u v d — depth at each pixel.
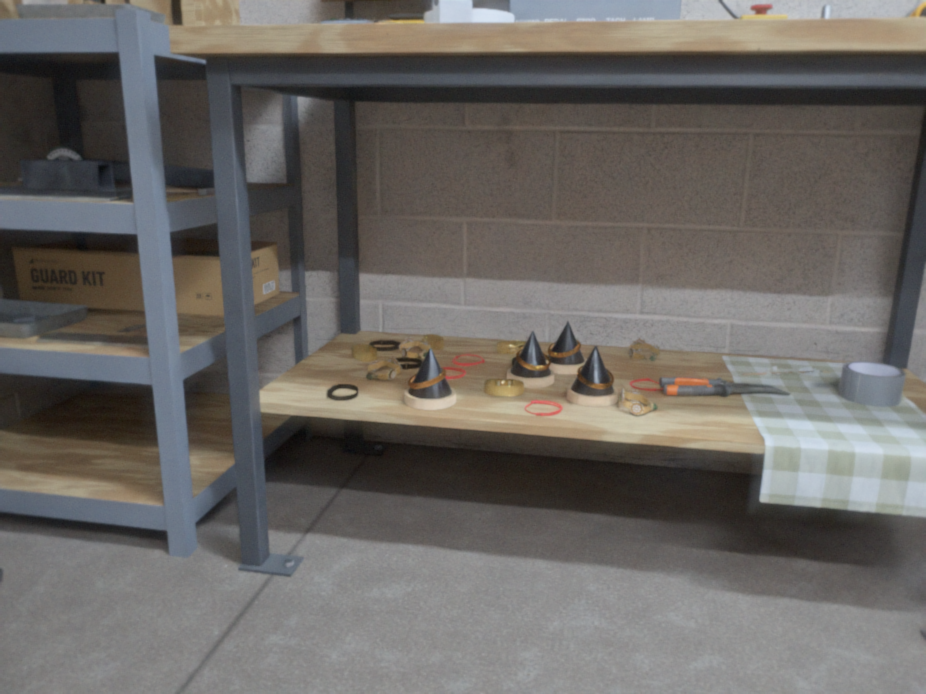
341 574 1.353
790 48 0.958
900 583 1.351
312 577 1.342
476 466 1.805
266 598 1.280
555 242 1.732
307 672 1.105
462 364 1.570
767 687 1.089
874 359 1.670
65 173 1.348
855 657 1.155
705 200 1.650
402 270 1.816
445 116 1.706
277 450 1.879
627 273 1.721
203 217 1.382
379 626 1.211
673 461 1.815
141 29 1.167
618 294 1.737
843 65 0.988
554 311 1.777
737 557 1.428
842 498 1.176
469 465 1.810
